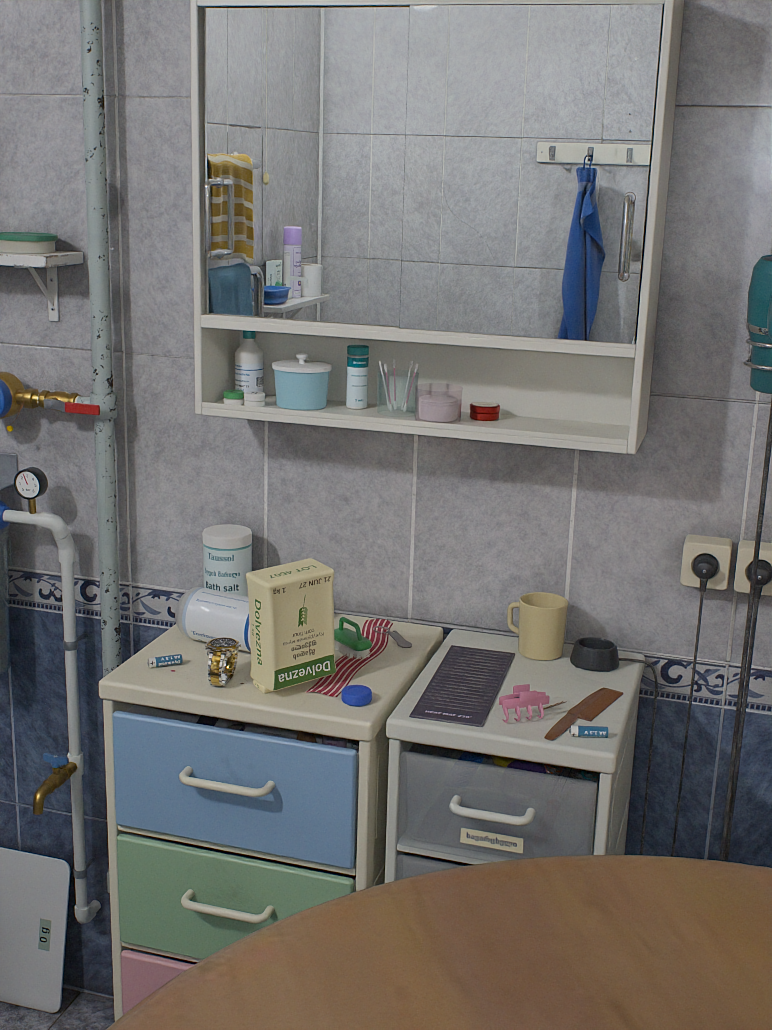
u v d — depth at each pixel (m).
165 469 2.105
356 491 2.015
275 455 2.040
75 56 1.964
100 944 2.411
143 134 1.964
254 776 1.734
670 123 1.689
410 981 1.317
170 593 2.165
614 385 1.846
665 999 1.301
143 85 1.944
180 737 1.753
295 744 1.703
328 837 1.724
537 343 1.718
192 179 1.802
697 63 1.708
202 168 1.805
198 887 1.810
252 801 1.745
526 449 1.916
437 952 1.367
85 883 2.317
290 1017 1.256
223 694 1.738
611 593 1.936
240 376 1.949
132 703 1.767
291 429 2.020
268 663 1.712
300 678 1.739
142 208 1.997
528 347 1.723
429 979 1.322
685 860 1.565
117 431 2.113
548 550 1.947
